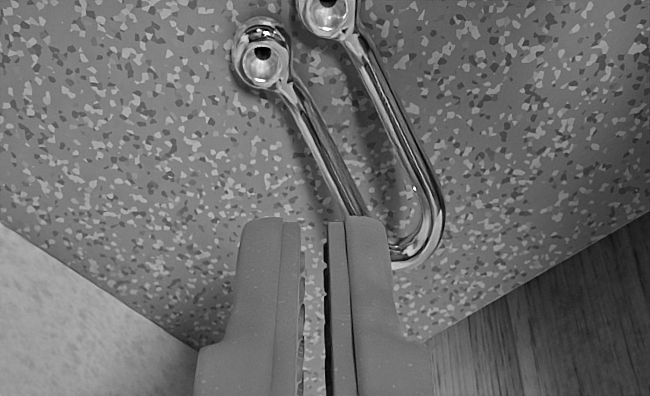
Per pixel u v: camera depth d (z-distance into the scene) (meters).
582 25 0.214
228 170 0.248
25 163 0.244
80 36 0.212
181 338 0.312
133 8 0.206
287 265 0.115
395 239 0.229
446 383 0.359
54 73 0.220
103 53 0.216
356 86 0.226
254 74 0.213
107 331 0.288
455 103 0.232
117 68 0.220
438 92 0.228
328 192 0.256
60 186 0.251
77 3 0.205
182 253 0.276
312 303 0.298
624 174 0.254
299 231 0.125
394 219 0.266
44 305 0.269
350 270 0.113
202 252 0.276
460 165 0.249
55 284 0.276
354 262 0.115
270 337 0.098
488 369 0.345
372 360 0.094
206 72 0.221
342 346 0.098
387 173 0.251
